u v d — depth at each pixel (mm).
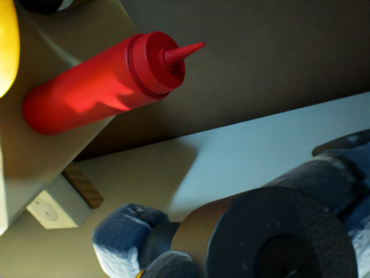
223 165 689
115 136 1088
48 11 369
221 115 865
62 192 484
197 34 760
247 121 785
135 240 77
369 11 598
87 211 507
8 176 338
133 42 268
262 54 726
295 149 611
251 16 689
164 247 74
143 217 82
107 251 80
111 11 481
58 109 325
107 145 1133
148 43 260
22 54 372
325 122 630
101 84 283
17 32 284
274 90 764
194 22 746
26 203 347
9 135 346
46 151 372
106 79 278
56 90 320
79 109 312
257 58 736
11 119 351
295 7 646
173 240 50
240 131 765
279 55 713
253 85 778
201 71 812
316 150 53
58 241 791
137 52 261
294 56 701
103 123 435
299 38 676
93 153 1192
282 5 653
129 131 1046
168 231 76
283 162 599
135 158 946
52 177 373
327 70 691
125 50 265
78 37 431
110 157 1051
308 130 637
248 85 783
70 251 728
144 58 256
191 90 857
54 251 763
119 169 942
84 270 647
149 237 77
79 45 430
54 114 331
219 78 804
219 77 802
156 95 277
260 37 707
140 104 289
